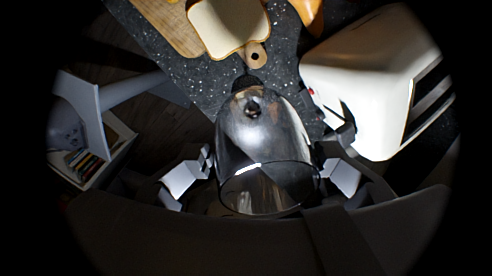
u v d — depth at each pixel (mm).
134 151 1375
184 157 64
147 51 169
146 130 1216
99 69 721
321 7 127
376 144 115
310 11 132
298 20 168
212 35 154
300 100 266
